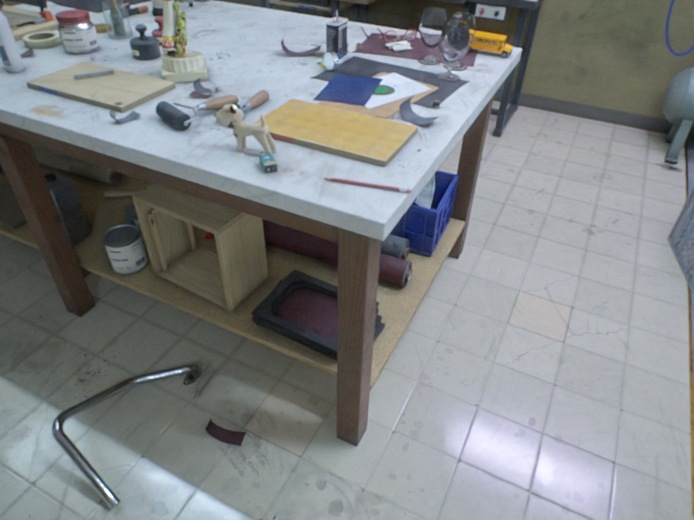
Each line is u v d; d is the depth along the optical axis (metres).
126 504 1.353
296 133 1.151
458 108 1.314
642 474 1.441
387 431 1.533
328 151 1.113
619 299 1.997
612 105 3.202
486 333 1.847
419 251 1.861
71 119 1.225
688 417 1.588
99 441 1.492
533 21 3.044
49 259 1.722
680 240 2.212
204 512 1.340
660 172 2.784
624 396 1.645
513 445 1.504
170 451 1.471
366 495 1.382
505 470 1.444
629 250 2.241
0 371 1.680
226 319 1.604
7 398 1.600
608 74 3.118
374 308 1.207
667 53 2.925
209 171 1.047
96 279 2.036
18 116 1.248
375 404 1.606
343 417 1.430
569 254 2.212
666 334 1.857
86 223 1.904
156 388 1.639
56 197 1.753
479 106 1.358
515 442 1.512
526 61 3.184
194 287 1.693
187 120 1.176
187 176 1.085
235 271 1.567
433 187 1.968
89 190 2.173
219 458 1.457
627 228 2.370
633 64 3.030
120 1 2.103
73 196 1.818
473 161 1.887
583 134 3.134
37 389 1.628
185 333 1.822
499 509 1.359
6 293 1.966
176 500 1.363
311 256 1.803
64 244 1.715
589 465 1.459
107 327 1.838
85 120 1.222
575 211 2.473
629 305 1.972
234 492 1.382
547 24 3.118
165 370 1.660
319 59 1.590
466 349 1.787
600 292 2.026
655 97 3.072
